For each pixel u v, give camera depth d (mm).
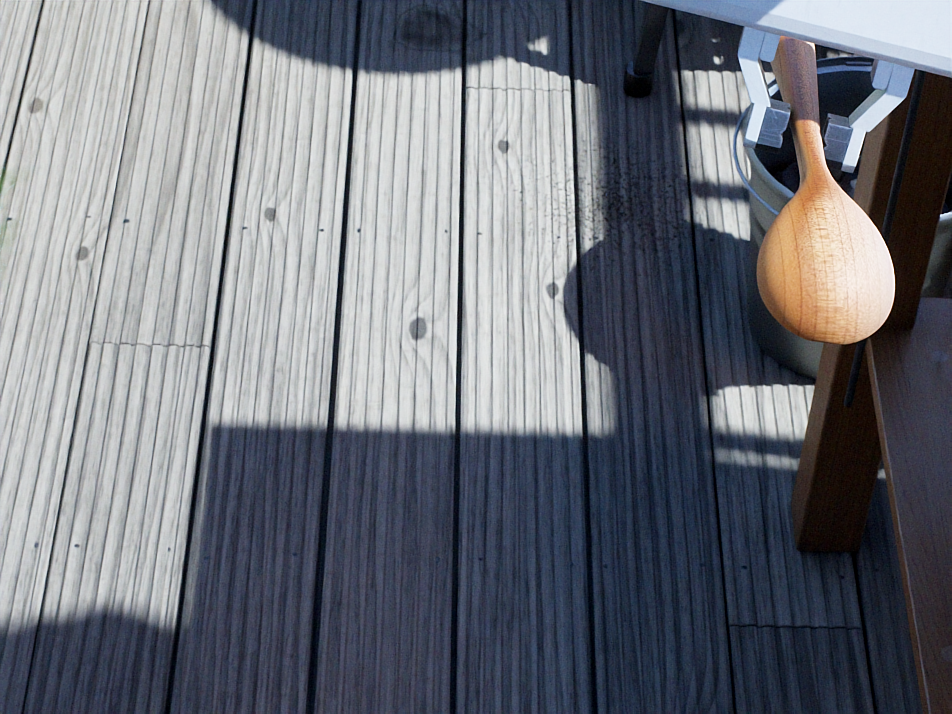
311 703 2004
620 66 2618
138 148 2489
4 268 2350
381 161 2488
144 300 2324
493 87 2585
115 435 2195
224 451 2183
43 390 2232
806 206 800
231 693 1986
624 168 2493
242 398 2233
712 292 2363
